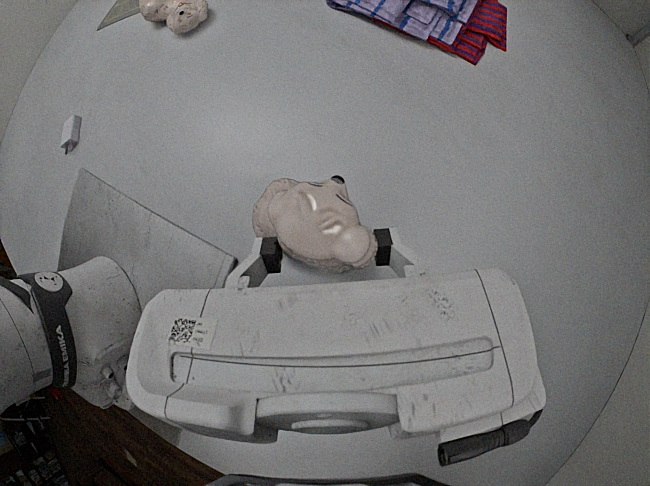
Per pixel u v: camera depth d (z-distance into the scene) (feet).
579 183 0.803
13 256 1.026
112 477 3.955
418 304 0.394
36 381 0.354
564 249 0.814
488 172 0.835
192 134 0.900
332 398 0.270
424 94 0.846
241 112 0.887
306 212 0.413
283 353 0.359
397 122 0.854
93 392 0.656
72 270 0.702
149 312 0.408
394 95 0.853
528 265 0.827
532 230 0.825
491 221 0.837
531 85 0.811
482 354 0.330
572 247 0.810
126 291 0.852
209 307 0.420
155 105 0.912
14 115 1.064
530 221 0.825
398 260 0.524
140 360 0.331
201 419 0.260
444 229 0.848
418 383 0.311
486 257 0.839
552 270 0.819
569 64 0.784
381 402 0.280
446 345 0.350
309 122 0.872
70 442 4.526
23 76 0.981
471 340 0.347
